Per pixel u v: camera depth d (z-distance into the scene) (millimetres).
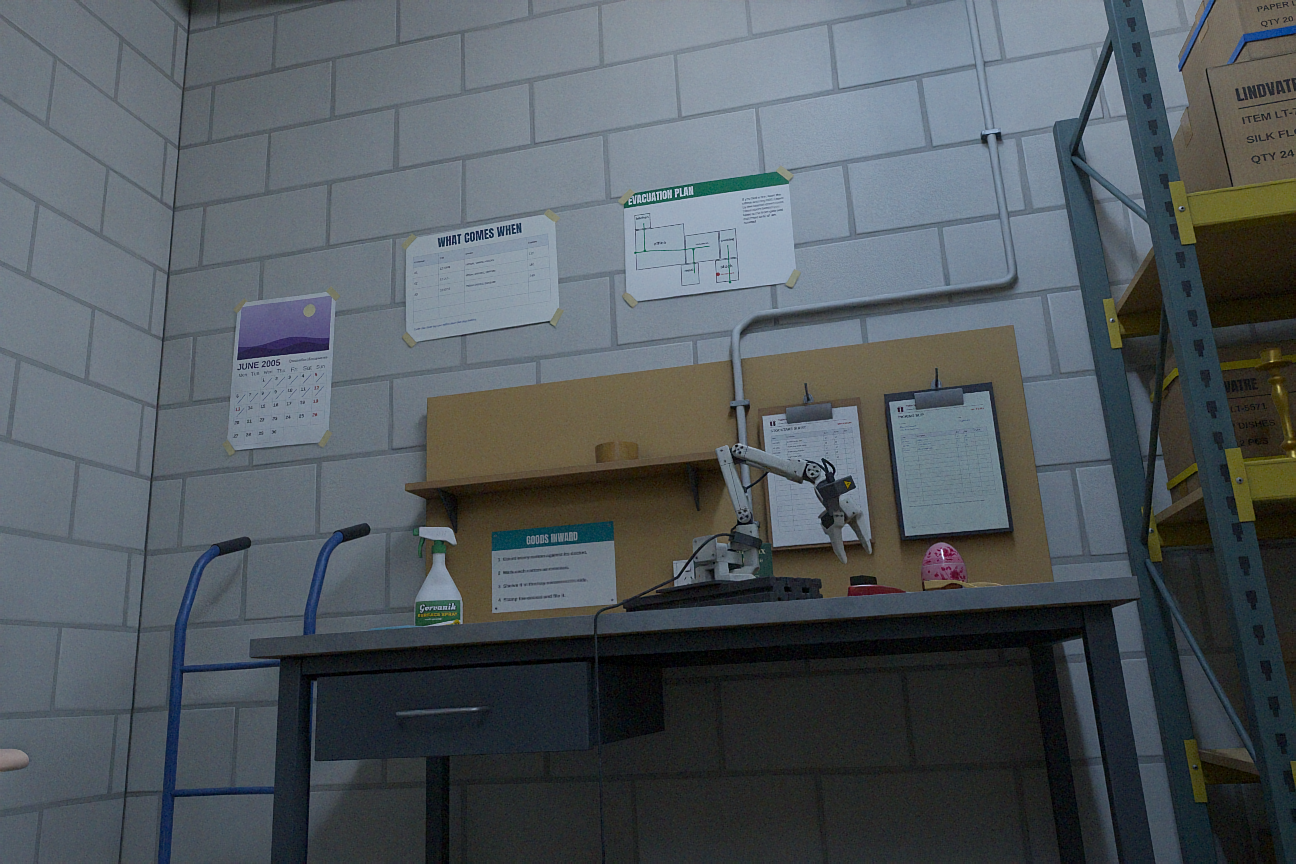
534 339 2462
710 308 2370
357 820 2267
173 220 2835
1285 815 1352
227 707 2415
